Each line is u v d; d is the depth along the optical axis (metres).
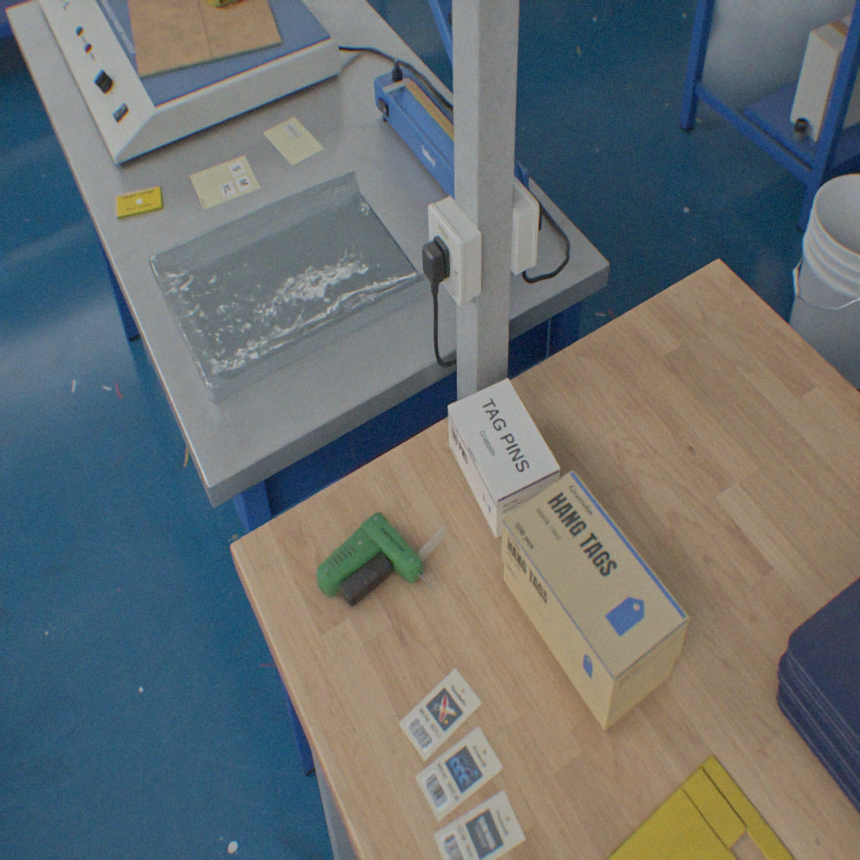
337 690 1.061
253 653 2.059
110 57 1.842
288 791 1.872
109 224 1.622
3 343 2.678
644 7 3.715
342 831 1.587
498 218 1.193
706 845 0.943
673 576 1.136
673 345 1.371
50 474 2.382
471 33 1.036
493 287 1.256
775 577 1.130
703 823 0.956
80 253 2.909
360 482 1.238
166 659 2.057
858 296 2.253
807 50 2.756
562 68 3.463
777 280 2.729
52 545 2.250
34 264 2.885
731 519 1.183
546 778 0.992
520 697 1.048
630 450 1.256
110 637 2.094
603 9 3.716
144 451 2.418
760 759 0.997
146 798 1.873
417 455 1.263
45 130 3.329
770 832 0.948
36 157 3.230
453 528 1.189
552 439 1.272
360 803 0.983
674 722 1.025
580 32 3.615
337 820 1.555
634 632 0.979
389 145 1.736
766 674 1.055
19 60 3.628
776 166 3.060
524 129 3.234
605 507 1.201
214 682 2.020
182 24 1.875
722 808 0.964
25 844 1.826
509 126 1.121
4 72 3.577
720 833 0.949
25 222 3.013
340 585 1.119
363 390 1.367
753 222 2.892
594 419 1.291
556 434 1.277
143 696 2.006
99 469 2.387
